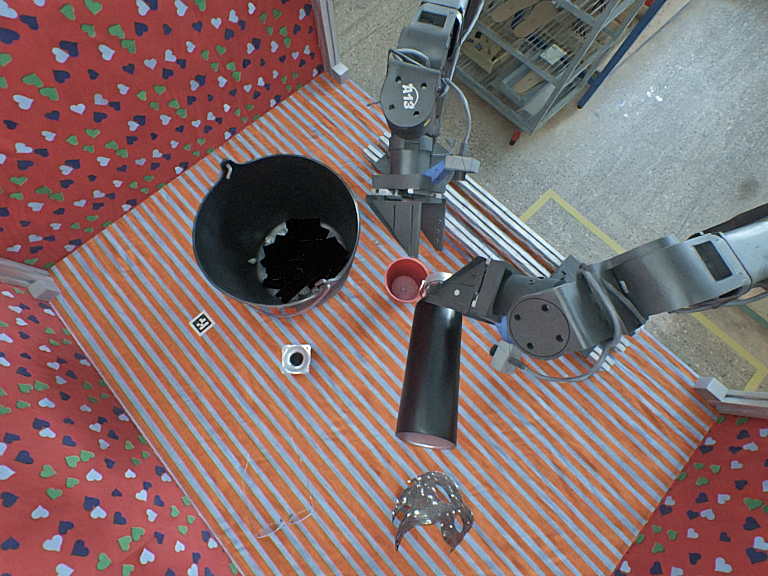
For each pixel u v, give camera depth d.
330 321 0.797
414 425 0.350
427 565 0.662
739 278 0.264
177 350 0.774
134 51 0.631
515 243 0.859
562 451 0.723
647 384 0.764
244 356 0.772
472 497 0.696
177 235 0.855
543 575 0.660
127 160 0.771
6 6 0.482
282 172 0.708
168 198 0.884
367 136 0.947
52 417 0.581
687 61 2.016
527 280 0.374
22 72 0.543
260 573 0.655
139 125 0.734
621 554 0.671
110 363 0.764
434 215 0.486
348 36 2.040
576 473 0.711
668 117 1.897
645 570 0.618
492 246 0.856
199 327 0.789
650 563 0.621
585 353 0.747
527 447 0.724
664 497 0.698
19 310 0.707
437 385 0.374
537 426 0.737
